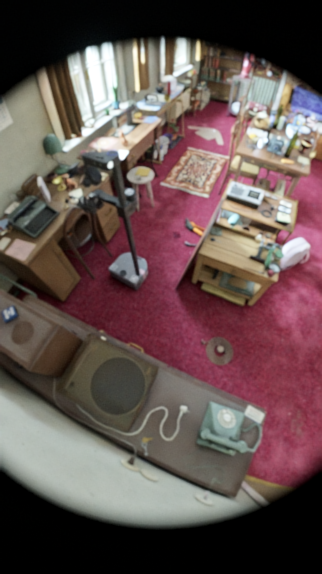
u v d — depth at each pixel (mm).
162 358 1927
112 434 990
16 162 1705
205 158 3385
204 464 921
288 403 1717
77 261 2446
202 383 1121
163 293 2238
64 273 1990
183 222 2711
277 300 2183
